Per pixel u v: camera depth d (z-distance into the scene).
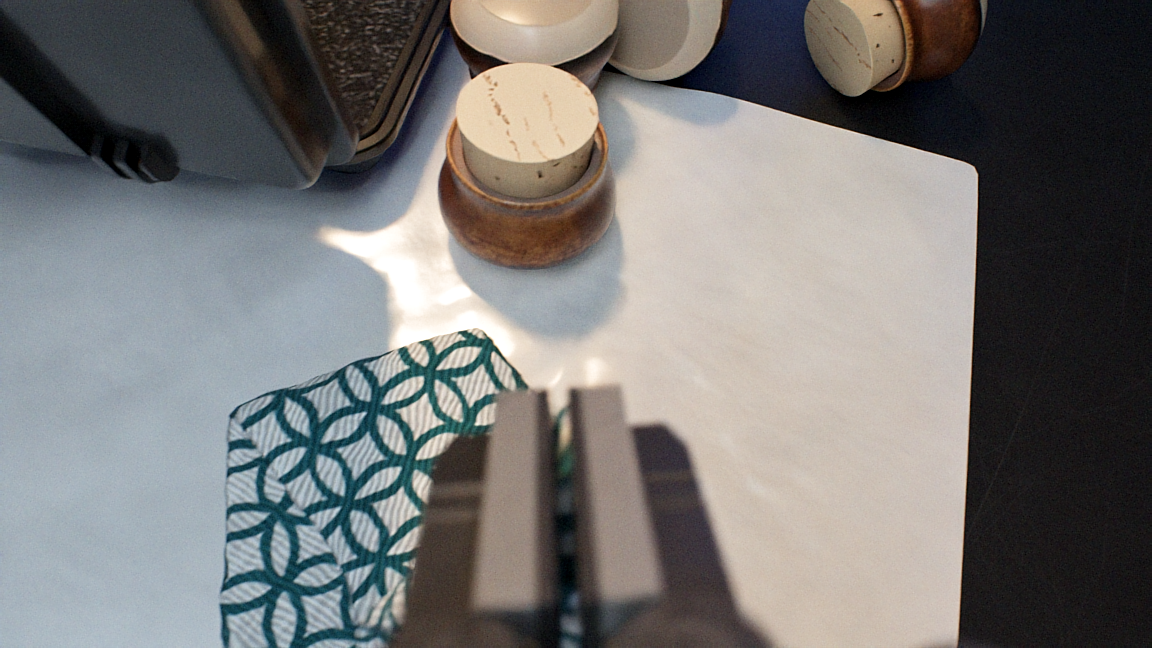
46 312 0.279
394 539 0.238
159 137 0.243
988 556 0.258
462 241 0.286
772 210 0.329
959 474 0.271
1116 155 0.363
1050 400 0.291
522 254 0.279
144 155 0.250
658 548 0.071
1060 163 0.358
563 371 0.282
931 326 0.304
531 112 0.264
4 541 0.237
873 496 0.265
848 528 0.258
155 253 0.295
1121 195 0.350
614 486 0.073
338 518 0.240
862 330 0.301
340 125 0.248
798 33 0.395
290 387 0.258
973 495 0.269
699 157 0.340
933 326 0.304
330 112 0.241
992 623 0.246
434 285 0.298
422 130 0.338
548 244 0.278
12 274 0.287
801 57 0.385
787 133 0.354
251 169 0.252
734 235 0.320
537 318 0.293
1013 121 0.371
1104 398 0.293
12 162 0.316
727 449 0.270
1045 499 0.270
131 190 0.311
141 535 0.238
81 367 0.269
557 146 0.256
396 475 0.249
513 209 0.264
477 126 0.259
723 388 0.282
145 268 0.292
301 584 0.232
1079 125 0.372
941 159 0.353
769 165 0.342
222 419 0.261
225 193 0.315
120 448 0.254
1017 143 0.363
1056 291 0.318
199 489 0.248
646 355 0.286
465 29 0.299
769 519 0.258
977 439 0.280
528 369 0.281
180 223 0.304
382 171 0.323
